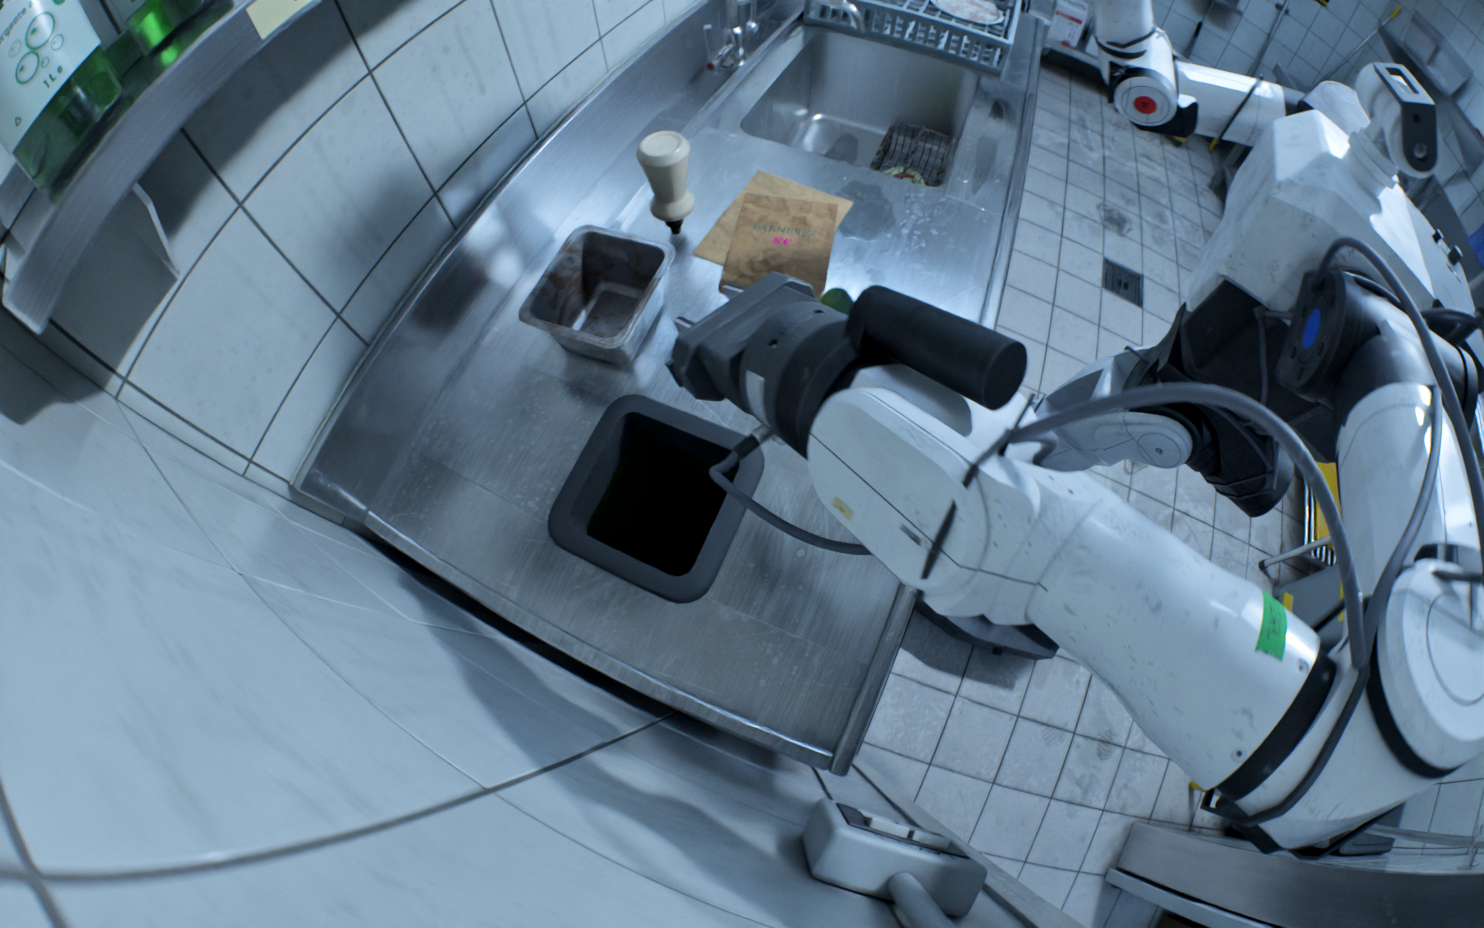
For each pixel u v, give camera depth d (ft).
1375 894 0.971
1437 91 2.342
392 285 1.964
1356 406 0.632
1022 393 5.655
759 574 2.112
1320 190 0.839
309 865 0.256
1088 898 3.616
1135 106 1.556
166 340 1.036
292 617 0.744
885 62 3.737
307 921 0.197
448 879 0.365
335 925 0.214
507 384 2.436
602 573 2.112
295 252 1.437
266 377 1.496
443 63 1.652
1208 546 4.944
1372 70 0.636
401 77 1.509
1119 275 6.392
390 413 2.131
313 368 1.709
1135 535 0.587
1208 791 0.526
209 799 0.230
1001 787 4.162
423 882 0.337
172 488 0.797
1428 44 1.822
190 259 1.033
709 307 2.579
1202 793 3.903
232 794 0.260
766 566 2.124
